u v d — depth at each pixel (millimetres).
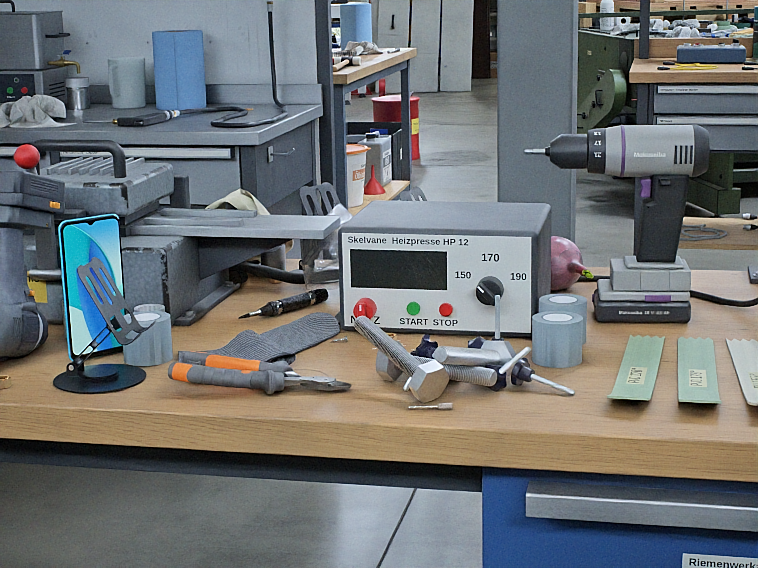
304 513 3215
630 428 1267
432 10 13206
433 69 13179
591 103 7351
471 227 1566
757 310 1673
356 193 6050
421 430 1289
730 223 5417
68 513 3243
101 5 4071
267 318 1684
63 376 1455
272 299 1778
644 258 1623
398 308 1591
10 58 3871
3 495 3362
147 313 1524
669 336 1567
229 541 3068
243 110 3757
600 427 1271
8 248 1498
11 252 1500
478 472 1346
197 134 3400
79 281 1497
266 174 3520
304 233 1652
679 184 1597
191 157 3418
